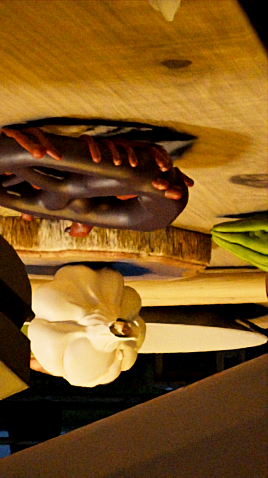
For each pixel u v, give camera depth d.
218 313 1.013
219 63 0.399
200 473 0.091
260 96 0.435
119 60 0.398
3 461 0.103
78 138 0.465
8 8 0.352
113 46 0.384
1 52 0.390
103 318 0.656
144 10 0.353
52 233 0.653
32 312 0.954
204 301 0.841
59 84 0.424
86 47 0.385
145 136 0.491
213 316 0.985
